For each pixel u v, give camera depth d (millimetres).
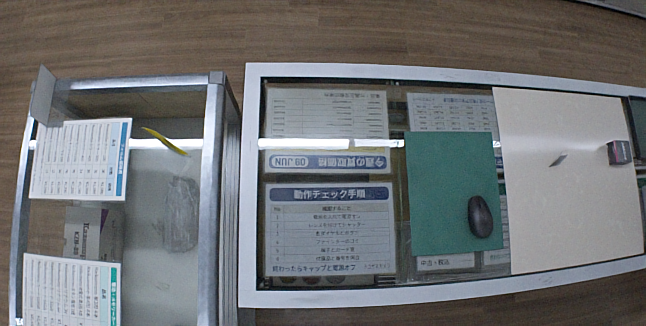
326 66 908
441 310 1631
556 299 1645
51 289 751
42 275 757
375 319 1616
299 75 900
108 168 830
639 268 799
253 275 782
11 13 1977
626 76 2007
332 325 1605
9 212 1666
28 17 1968
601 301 1640
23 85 1849
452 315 1625
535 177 851
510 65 1969
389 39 1973
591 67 2003
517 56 1987
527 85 919
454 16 2034
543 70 1974
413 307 1633
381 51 1952
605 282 1667
